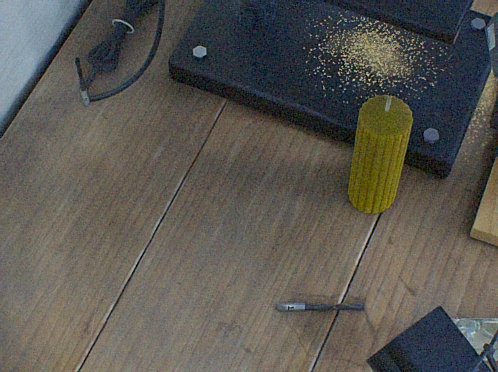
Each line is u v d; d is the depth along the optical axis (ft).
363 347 3.359
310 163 3.701
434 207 3.611
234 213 3.603
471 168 3.687
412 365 2.314
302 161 3.705
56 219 3.595
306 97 3.701
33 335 3.385
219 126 3.780
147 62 3.731
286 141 3.747
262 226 3.578
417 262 3.507
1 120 3.871
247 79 3.741
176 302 3.440
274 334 3.382
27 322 3.407
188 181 3.667
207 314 3.418
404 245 3.539
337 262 3.509
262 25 3.849
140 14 4.037
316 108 3.677
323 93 3.709
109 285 3.471
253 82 3.734
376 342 3.367
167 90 3.860
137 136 3.761
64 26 4.087
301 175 3.677
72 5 4.088
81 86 3.731
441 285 3.465
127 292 3.458
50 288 3.467
